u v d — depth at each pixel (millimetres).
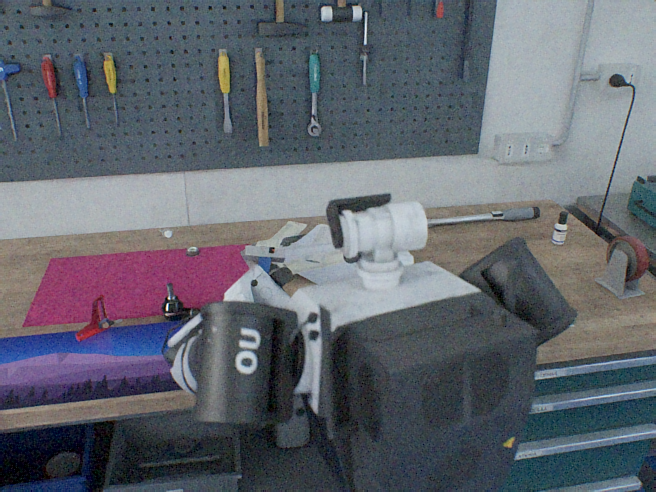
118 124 1807
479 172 2126
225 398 741
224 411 734
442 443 735
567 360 1518
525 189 2192
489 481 833
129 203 1939
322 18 1728
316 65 1810
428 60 1895
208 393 749
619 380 1593
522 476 1696
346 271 1727
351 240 816
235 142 1899
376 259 848
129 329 1491
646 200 1996
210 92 1815
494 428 764
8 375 1337
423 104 1958
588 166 2198
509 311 831
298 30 1739
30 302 1589
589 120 2114
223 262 1774
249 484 1987
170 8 1690
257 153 1928
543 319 898
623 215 2087
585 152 2169
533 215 2032
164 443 2128
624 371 1581
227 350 756
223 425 738
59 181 1866
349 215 826
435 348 707
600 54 2009
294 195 2034
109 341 1448
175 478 1936
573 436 1654
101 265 1752
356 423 786
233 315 767
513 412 762
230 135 1886
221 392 743
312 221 2024
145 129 1829
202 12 1711
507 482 1696
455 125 2012
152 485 1832
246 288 1217
